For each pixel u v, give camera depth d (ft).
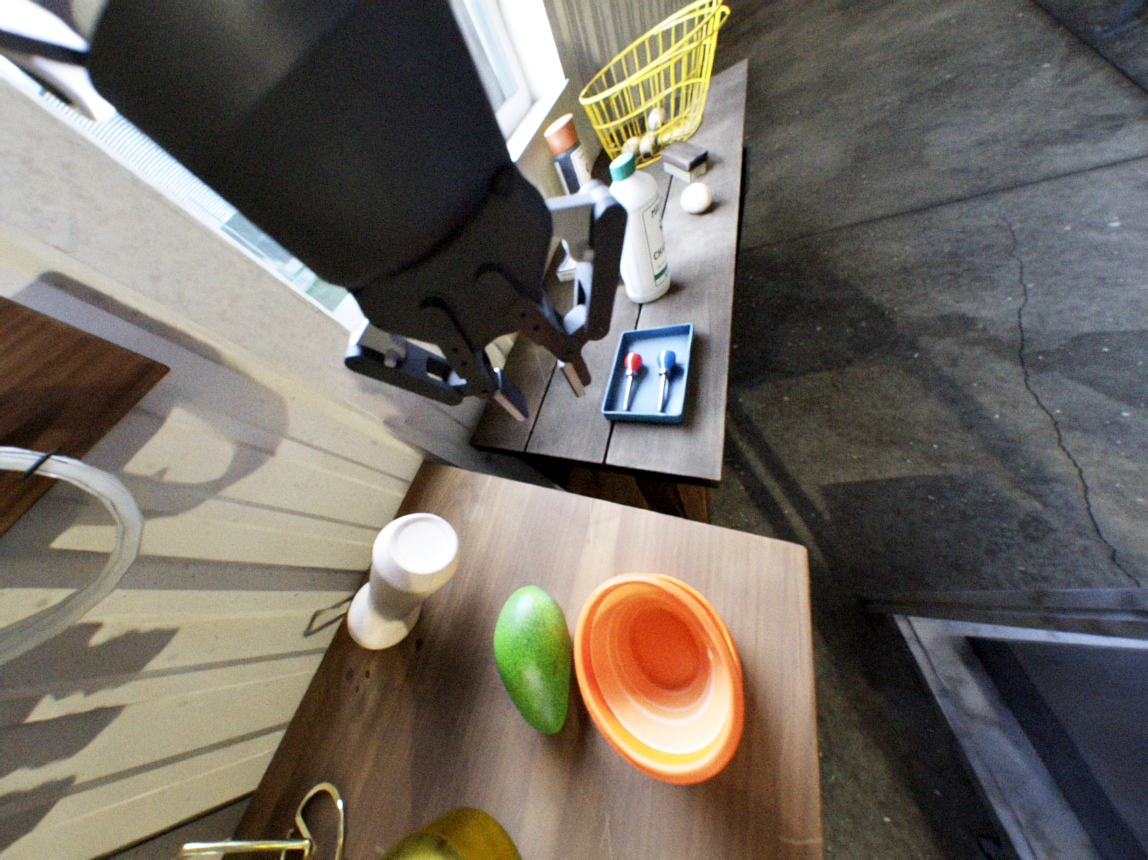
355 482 1.238
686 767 0.383
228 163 0.176
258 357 0.918
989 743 1.554
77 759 0.723
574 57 2.504
